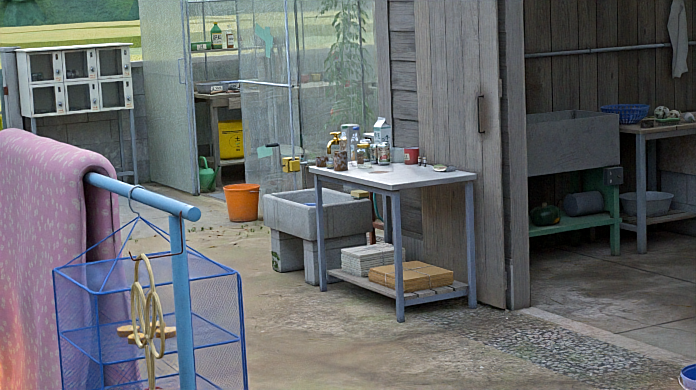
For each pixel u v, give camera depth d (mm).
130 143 11541
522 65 6384
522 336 6028
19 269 3743
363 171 6752
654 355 5641
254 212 9429
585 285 6989
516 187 6453
